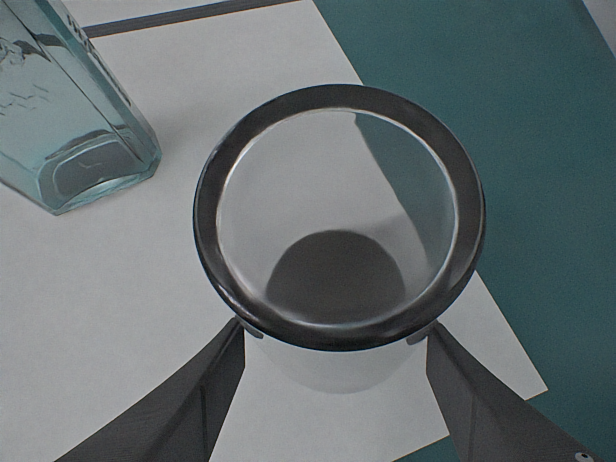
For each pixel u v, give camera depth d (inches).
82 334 7.76
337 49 9.80
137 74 10.06
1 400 7.43
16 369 7.62
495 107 8.82
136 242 8.37
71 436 7.10
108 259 8.28
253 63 9.86
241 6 10.56
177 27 10.53
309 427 6.82
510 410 3.22
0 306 8.11
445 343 4.53
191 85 9.78
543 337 7.03
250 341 7.43
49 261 8.38
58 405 7.31
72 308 7.97
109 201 8.79
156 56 10.23
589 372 6.77
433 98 9.05
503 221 7.86
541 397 6.70
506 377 6.84
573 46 9.23
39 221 8.76
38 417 7.27
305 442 6.75
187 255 8.16
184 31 10.46
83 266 8.28
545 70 9.06
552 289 7.31
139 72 10.08
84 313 7.91
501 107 8.81
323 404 6.94
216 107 9.47
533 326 7.11
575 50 9.19
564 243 7.60
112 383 7.37
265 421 6.92
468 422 3.59
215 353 4.28
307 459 6.65
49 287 8.17
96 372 7.47
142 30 10.60
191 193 8.68
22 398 7.41
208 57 10.06
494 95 8.94
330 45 9.86
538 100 8.79
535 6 9.76
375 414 6.81
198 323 7.64
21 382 7.52
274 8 10.48
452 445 6.56
